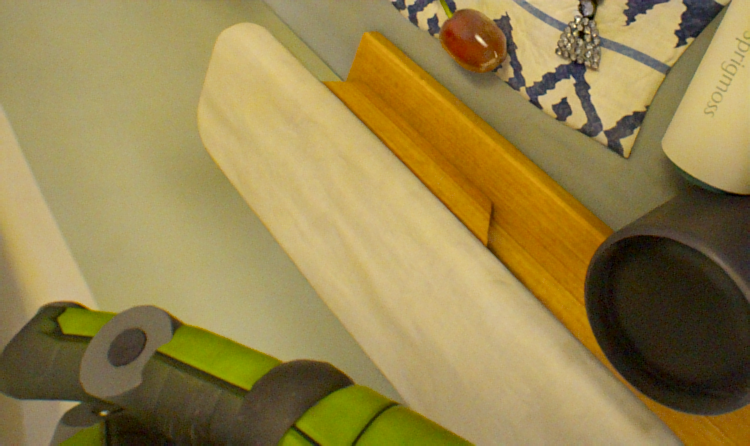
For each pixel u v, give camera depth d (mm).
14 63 481
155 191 428
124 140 457
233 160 426
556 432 272
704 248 246
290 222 388
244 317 372
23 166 405
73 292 346
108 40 547
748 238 258
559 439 271
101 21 566
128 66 528
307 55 637
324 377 112
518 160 405
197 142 482
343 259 358
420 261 319
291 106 381
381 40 484
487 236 384
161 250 390
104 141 449
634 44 362
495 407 293
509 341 286
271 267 409
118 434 121
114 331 123
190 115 504
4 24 515
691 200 286
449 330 309
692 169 287
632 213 369
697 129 286
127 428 123
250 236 424
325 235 367
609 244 270
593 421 260
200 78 548
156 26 590
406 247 325
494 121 430
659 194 358
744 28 275
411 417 105
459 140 431
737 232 260
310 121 370
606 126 374
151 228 401
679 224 258
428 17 463
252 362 115
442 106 440
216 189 449
